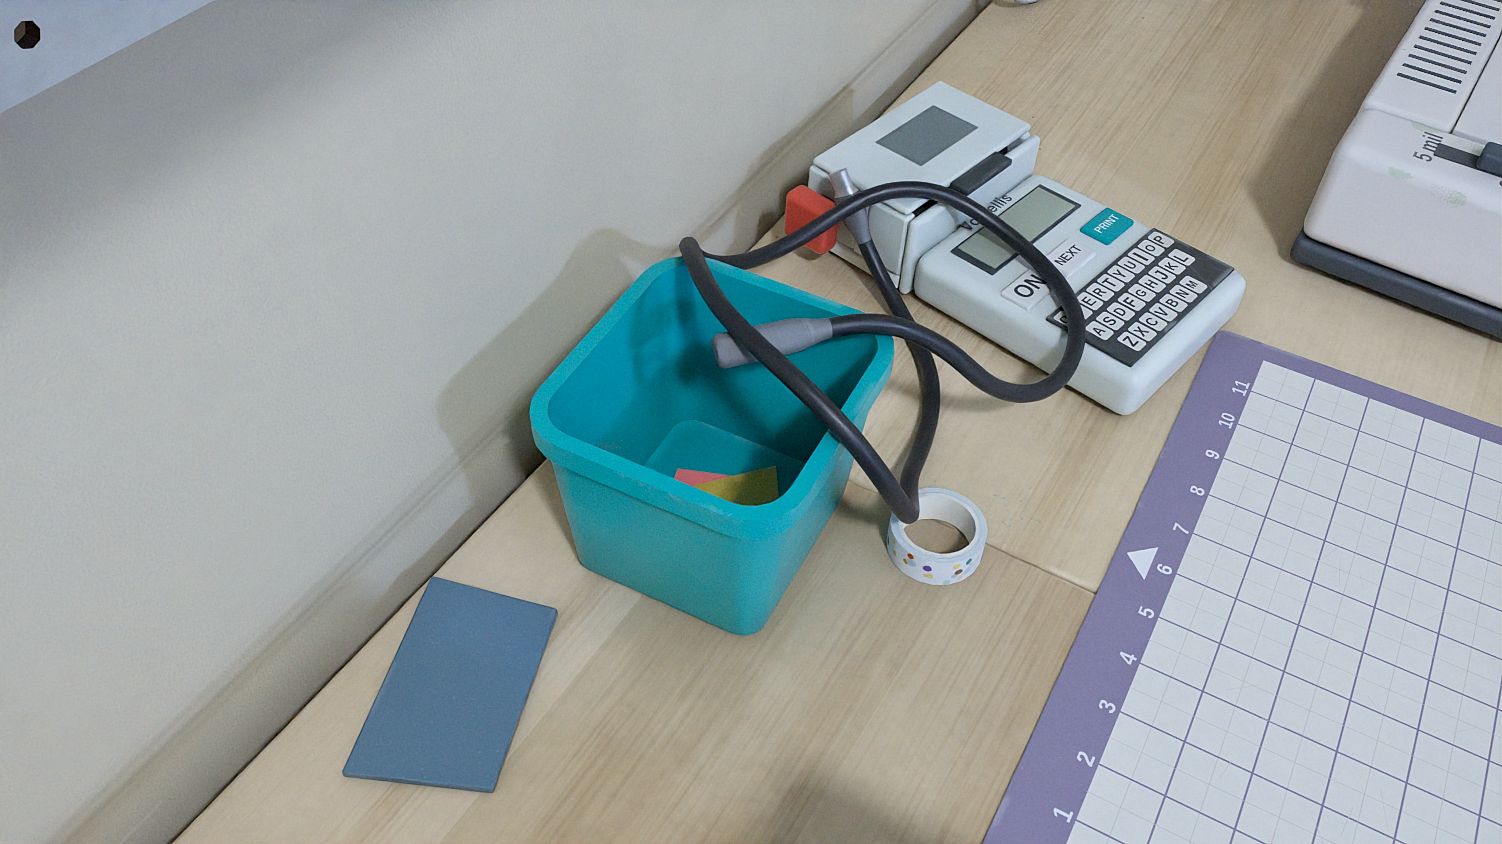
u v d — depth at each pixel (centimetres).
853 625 51.0
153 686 42.2
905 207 61.8
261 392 41.1
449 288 47.9
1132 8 87.3
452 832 44.5
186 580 41.5
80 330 34.0
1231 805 46.0
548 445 45.5
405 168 42.9
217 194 36.2
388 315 45.3
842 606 51.7
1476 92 66.1
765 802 45.6
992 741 47.6
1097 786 46.3
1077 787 46.3
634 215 58.2
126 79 32.2
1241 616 51.8
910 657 50.1
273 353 40.9
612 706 48.1
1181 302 60.7
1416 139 62.8
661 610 51.3
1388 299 66.3
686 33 55.8
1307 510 55.9
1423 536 55.1
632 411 53.3
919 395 60.3
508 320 52.4
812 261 67.1
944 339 50.2
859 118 78.4
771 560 46.2
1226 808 45.9
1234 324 64.6
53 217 31.9
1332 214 64.6
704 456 56.6
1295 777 46.8
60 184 31.7
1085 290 61.1
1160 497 56.2
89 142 31.9
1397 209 62.5
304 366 42.4
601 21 49.7
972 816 45.5
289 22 36.0
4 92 26.9
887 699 48.7
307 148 38.6
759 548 45.1
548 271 53.6
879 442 58.1
